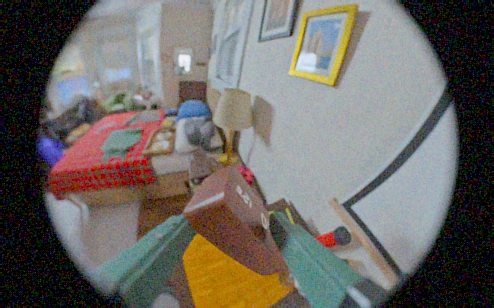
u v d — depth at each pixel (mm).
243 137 827
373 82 149
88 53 905
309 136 340
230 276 198
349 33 140
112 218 628
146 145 805
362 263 155
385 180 143
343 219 221
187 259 209
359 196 194
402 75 93
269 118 520
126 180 666
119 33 1126
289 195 453
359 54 154
